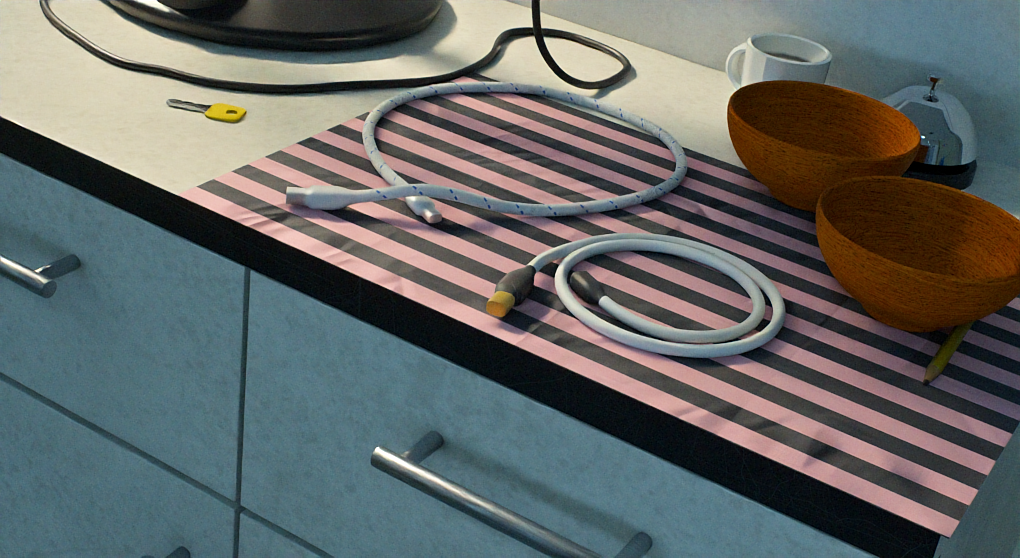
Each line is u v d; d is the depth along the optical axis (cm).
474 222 83.3
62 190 87.8
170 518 93.7
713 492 69.5
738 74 105.5
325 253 77.9
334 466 83.4
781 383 72.2
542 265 78.2
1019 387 74.8
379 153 88.4
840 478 65.7
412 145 91.5
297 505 86.4
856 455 67.5
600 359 72.0
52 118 88.6
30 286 86.3
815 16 105.7
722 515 69.7
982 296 73.6
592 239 81.9
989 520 82.4
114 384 91.9
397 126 93.8
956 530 68.3
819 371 73.7
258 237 79.5
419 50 106.8
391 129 93.3
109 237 87.0
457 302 75.1
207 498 90.9
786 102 95.0
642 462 71.2
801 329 77.3
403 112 95.9
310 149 89.1
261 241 79.5
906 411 71.4
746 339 74.3
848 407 71.1
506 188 87.8
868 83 105.3
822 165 85.0
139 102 92.3
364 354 78.9
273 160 87.0
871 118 93.9
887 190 83.1
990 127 101.7
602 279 79.3
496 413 75.2
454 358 74.9
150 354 88.9
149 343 88.5
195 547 93.4
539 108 99.5
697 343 74.4
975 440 69.9
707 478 68.9
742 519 69.2
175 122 90.4
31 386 96.9
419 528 81.4
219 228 81.0
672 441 69.3
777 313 77.1
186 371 87.6
